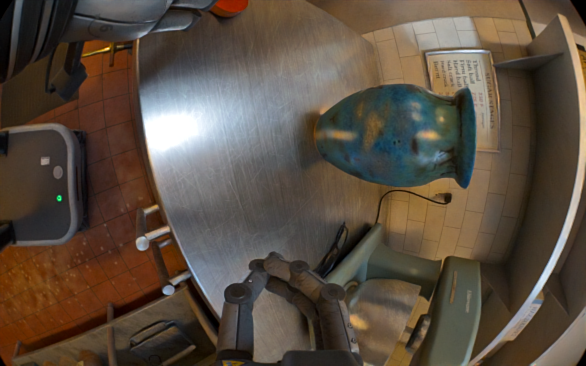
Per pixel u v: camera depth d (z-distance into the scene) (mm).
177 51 148
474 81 325
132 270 750
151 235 236
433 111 166
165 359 616
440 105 164
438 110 164
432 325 240
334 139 262
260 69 229
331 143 272
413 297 281
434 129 167
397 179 223
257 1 199
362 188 492
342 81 377
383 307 289
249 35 206
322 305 104
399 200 661
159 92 147
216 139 203
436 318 247
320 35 310
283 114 269
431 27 344
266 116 248
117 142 665
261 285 132
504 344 280
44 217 275
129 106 676
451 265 361
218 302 221
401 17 392
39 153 245
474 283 273
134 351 494
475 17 214
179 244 183
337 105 266
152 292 829
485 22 198
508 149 307
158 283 862
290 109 278
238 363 61
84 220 504
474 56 288
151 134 150
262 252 270
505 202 347
